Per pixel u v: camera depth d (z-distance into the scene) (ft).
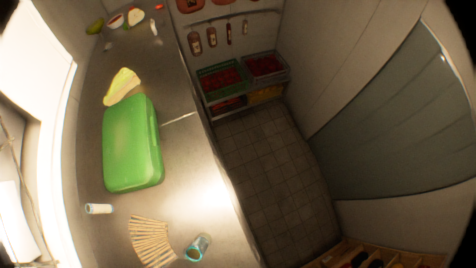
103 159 0.862
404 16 0.926
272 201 6.002
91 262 0.751
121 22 1.839
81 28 1.358
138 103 0.989
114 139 0.907
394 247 2.162
